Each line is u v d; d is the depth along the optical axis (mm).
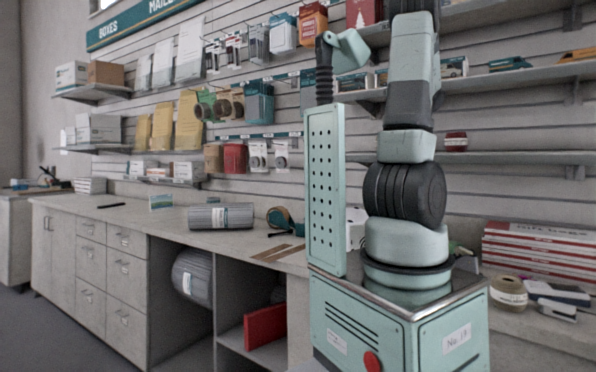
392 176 531
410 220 512
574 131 981
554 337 650
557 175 1013
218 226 1494
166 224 1645
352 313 519
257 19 1781
